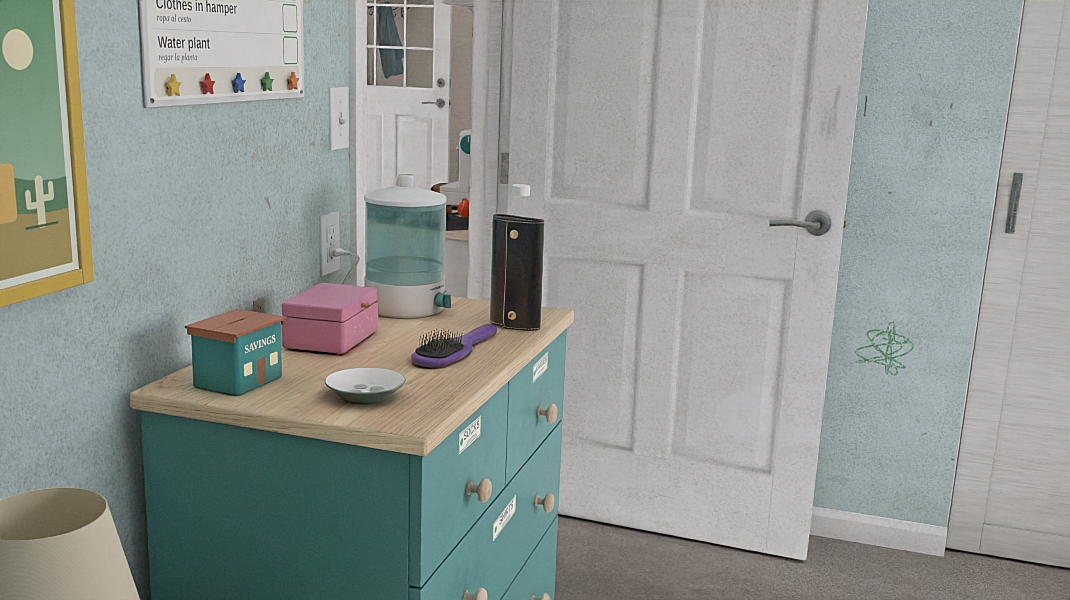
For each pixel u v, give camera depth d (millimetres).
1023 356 2756
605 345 2879
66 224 1252
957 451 2833
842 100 2530
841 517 2962
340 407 1358
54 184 1227
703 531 2898
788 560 2840
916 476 2882
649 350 2836
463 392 1435
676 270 2762
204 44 1483
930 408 2830
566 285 2880
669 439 2877
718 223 2697
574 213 2824
